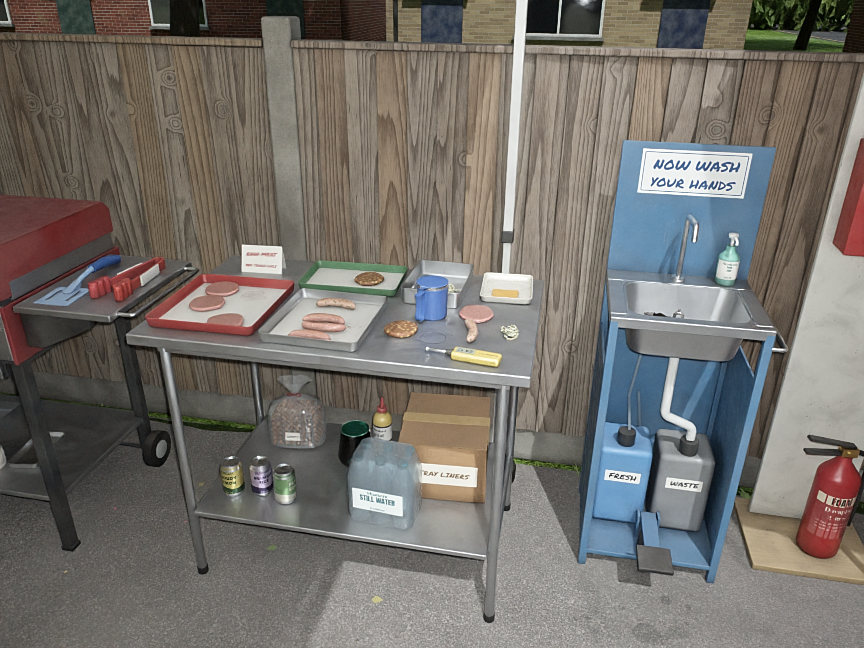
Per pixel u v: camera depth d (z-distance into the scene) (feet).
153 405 9.828
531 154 7.252
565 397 8.425
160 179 8.250
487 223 7.685
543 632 6.543
